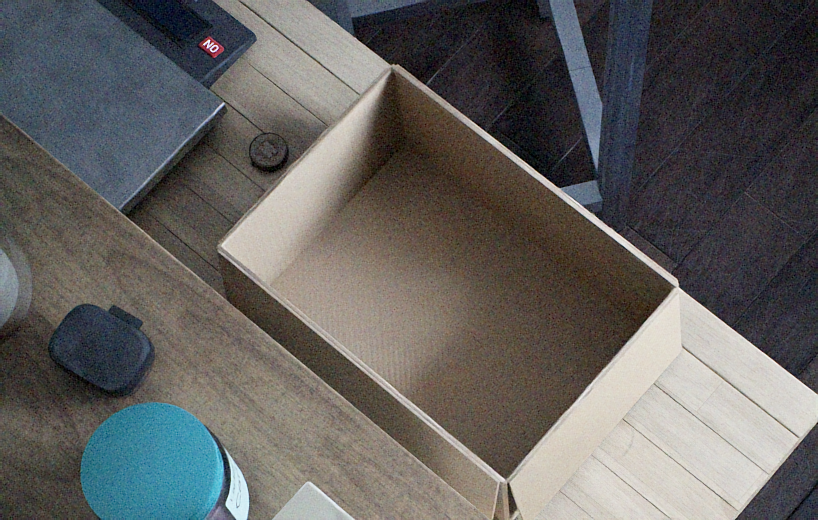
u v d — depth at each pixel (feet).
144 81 5.006
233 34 5.118
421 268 4.942
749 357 4.849
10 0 5.095
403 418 4.428
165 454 2.982
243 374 3.349
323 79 5.136
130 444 2.989
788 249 8.107
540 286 4.915
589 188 7.733
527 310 4.896
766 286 8.059
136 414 3.004
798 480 7.793
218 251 4.479
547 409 4.811
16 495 3.296
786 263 8.088
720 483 4.749
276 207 4.613
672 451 4.779
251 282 4.472
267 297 4.471
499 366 4.851
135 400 3.342
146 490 2.965
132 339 3.277
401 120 4.902
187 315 3.388
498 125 8.336
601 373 4.365
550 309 4.894
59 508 3.286
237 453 3.305
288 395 3.334
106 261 3.425
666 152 8.267
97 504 2.961
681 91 8.355
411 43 8.475
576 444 4.531
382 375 4.855
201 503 2.955
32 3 5.090
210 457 2.978
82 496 3.291
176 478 2.969
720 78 8.368
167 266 3.418
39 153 3.497
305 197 4.728
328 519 2.821
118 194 4.908
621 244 4.448
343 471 3.288
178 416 3.000
